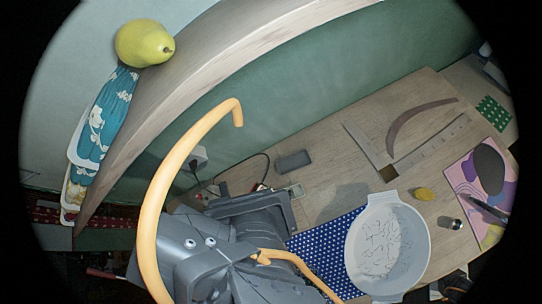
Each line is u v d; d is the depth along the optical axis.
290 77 0.372
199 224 0.102
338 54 0.337
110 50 0.167
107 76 0.201
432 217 0.317
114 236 1.082
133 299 2.044
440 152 0.355
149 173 0.530
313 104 0.494
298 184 0.543
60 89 0.160
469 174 0.285
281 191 0.195
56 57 0.117
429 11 0.221
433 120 0.387
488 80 0.334
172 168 0.056
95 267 1.487
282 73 0.354
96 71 0.181
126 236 1.194
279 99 0.431
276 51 0.296
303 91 0.429
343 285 0.363
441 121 0.371
